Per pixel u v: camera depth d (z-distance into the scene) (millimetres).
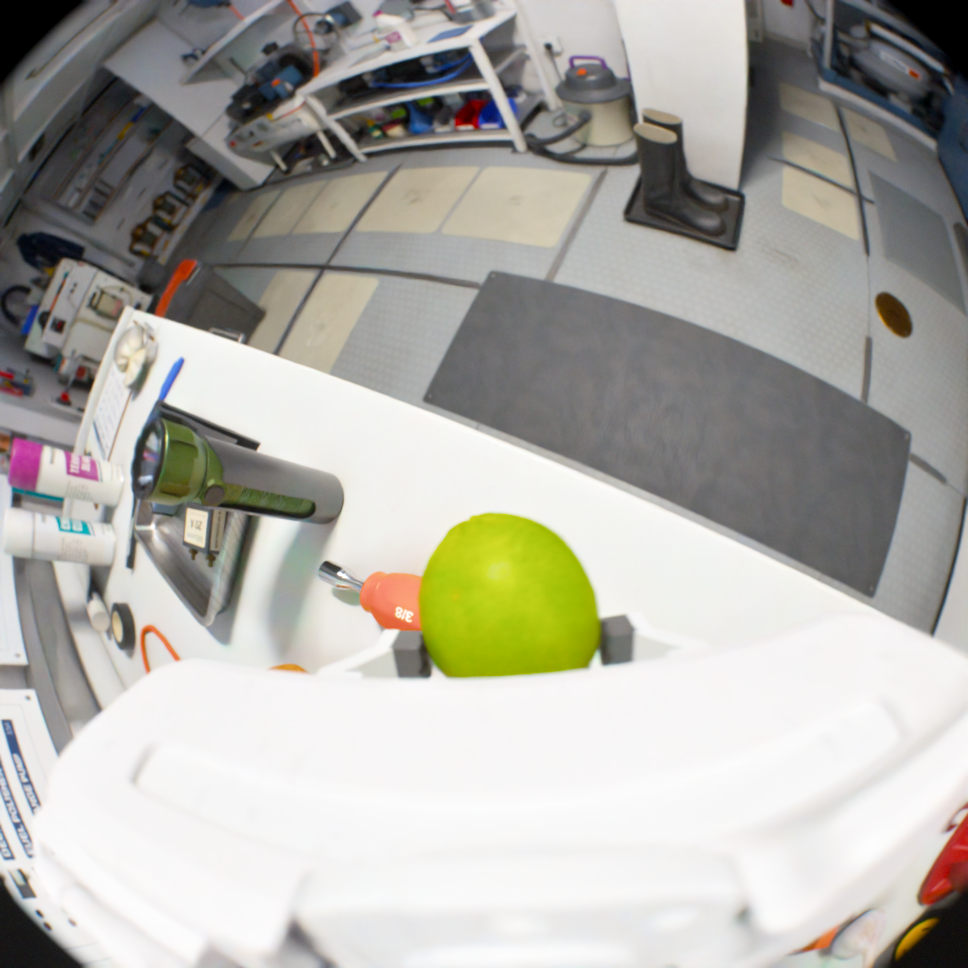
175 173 2268
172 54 784
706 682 68
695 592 187
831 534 804
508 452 234
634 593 198
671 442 1002
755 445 920
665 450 1006
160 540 345
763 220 970
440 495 244
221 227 2271
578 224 1200
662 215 1067
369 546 255
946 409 659
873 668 50
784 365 910
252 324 1673
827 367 860
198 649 310
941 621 532
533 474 227
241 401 331
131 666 372
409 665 119
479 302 1271
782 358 917
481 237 1324
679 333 1033
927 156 565
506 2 728
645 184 975
